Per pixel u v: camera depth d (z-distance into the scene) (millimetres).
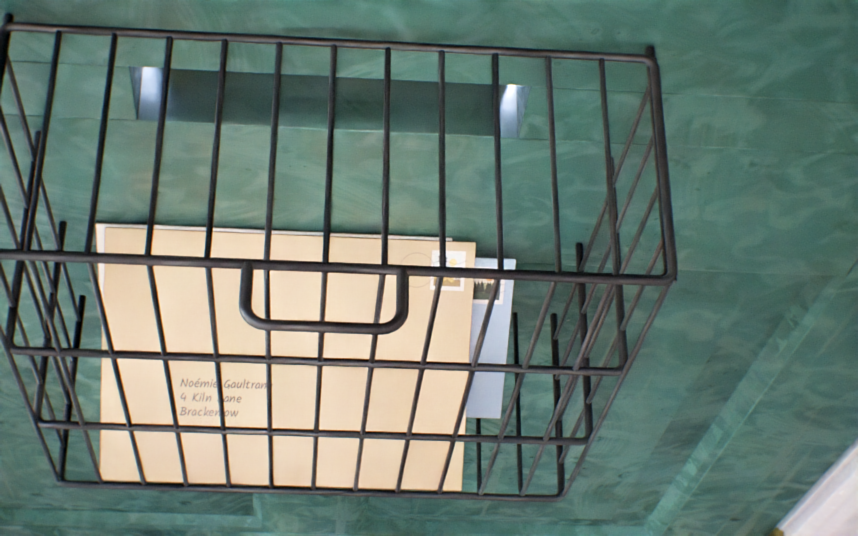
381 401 938
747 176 864
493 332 953
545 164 853
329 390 935
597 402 1172
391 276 926
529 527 1459
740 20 735
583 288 916
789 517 1399
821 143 833
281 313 926
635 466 1297
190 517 1436
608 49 756
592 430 871
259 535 1456
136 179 869
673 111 805
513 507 1394
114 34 722
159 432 933
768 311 1041
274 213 903
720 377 1139
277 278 922
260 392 933
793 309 1038
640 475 1319
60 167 857
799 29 741
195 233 914
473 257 928
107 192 882
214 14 732
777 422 1195
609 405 818
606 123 720
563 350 1087
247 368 930
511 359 1101
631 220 909
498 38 748
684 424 1220
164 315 921
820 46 753
